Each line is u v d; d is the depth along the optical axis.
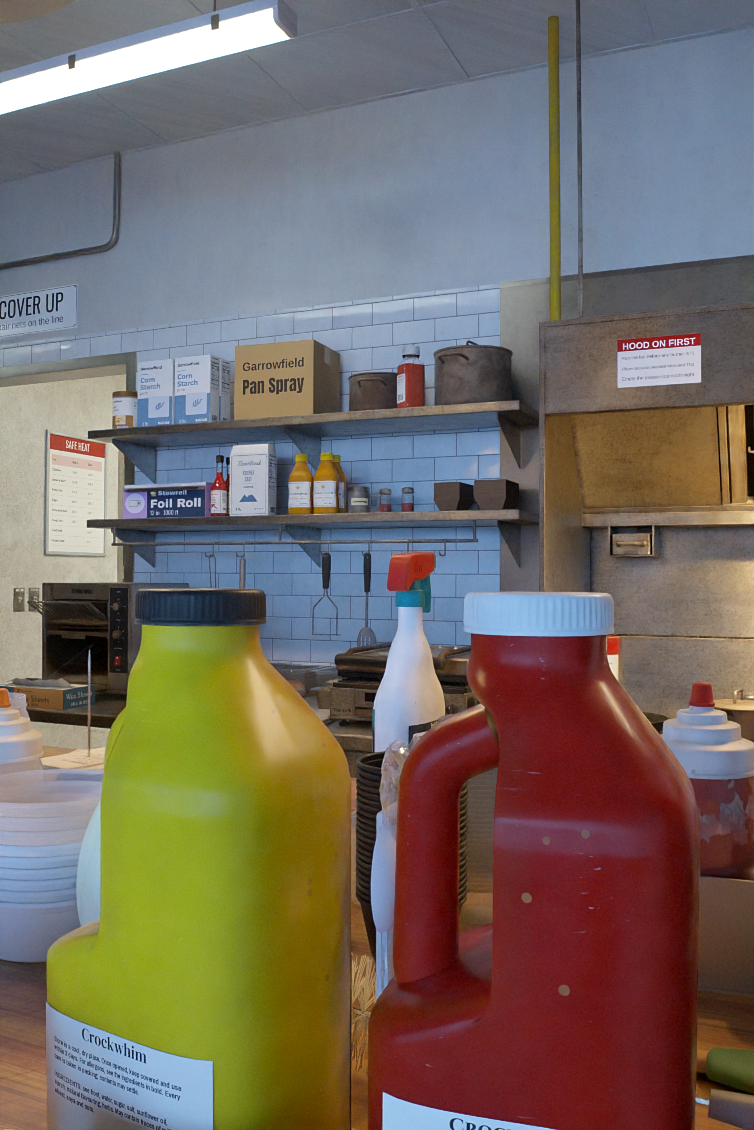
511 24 2.876
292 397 3.161
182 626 0.374
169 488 3.351
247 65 3.125
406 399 2.976
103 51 2.412
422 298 3.274
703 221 2.908
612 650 2.776
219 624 0.374
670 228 2.948
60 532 4.845
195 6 2.787
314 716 0.396
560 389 2.454
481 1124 0.301
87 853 0.579
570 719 0.312
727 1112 0.419
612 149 3.022
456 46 3.004
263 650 3.500
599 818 0.295
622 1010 0.290
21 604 4.597
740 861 0.599
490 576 3.162
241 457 3.228
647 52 2.981
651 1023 0.290
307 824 0.365
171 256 3.694
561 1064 0.294
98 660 3.310
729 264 2.877
